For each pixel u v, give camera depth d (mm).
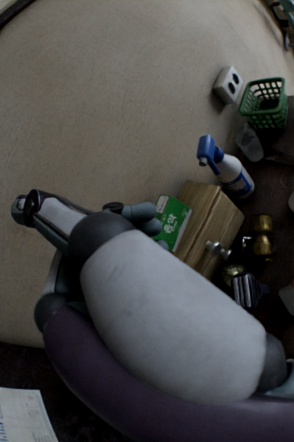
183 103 371
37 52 183
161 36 274
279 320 271
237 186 394
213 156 329
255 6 326
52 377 301
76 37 202
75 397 276
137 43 262
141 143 358
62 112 260
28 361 304
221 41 346
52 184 297
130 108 319
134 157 361
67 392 280
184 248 360
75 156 302
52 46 191
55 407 220
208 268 402
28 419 151
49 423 170
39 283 338
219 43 347
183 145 411
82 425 203
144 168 381
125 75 285
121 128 326
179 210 358
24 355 314
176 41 295
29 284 326
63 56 212
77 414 229
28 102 221
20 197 82
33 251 313
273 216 363
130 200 390
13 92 198
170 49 299
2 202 256
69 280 57
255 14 350
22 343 349
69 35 194
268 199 385
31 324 351
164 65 311
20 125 230
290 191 341
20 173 259
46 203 63
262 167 420
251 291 217
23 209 69
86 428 199
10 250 287
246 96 415
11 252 289
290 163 352
